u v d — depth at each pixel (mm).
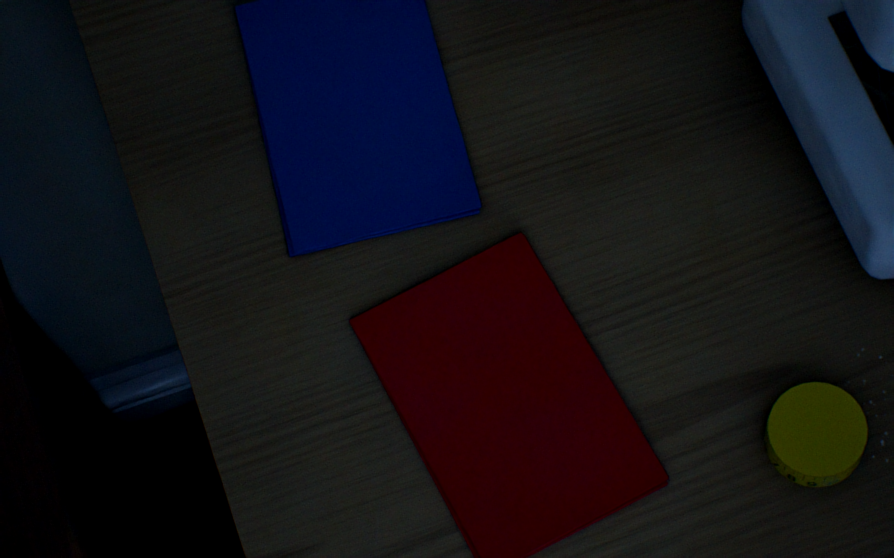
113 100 1161
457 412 1082
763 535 1055
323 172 1135
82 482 1512
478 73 1158
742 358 1090
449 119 1144
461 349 1094
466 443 1075
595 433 1074
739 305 1101
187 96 1160
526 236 1121
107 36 1177
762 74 1150
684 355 1092
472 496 1065
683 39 1160
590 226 1121
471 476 1069
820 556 1050
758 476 1067
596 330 1099
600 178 1131
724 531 1057
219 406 1093
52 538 970
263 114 1150
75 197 1457
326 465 1079
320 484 1075
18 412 993
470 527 1059
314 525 1067
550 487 1065
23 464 984
